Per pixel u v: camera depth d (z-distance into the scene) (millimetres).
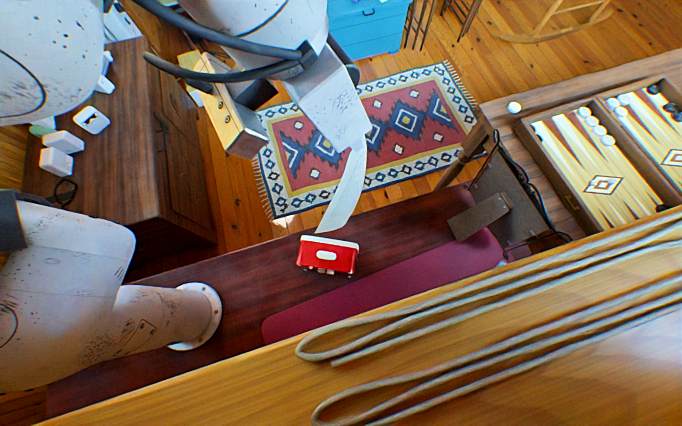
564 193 647
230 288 538
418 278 537
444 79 1751
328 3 1494
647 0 2002
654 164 651
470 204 594
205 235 1249
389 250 561
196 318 459
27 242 248
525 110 756
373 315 180
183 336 441
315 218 1431
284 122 1647
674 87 733
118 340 303
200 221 1227
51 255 250
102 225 284
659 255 194
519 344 175
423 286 532
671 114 736
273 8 131
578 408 163
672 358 171
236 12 127
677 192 626
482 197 528
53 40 87
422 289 530
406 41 1808
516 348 174
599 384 167
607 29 1901
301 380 170
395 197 1468
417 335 174
